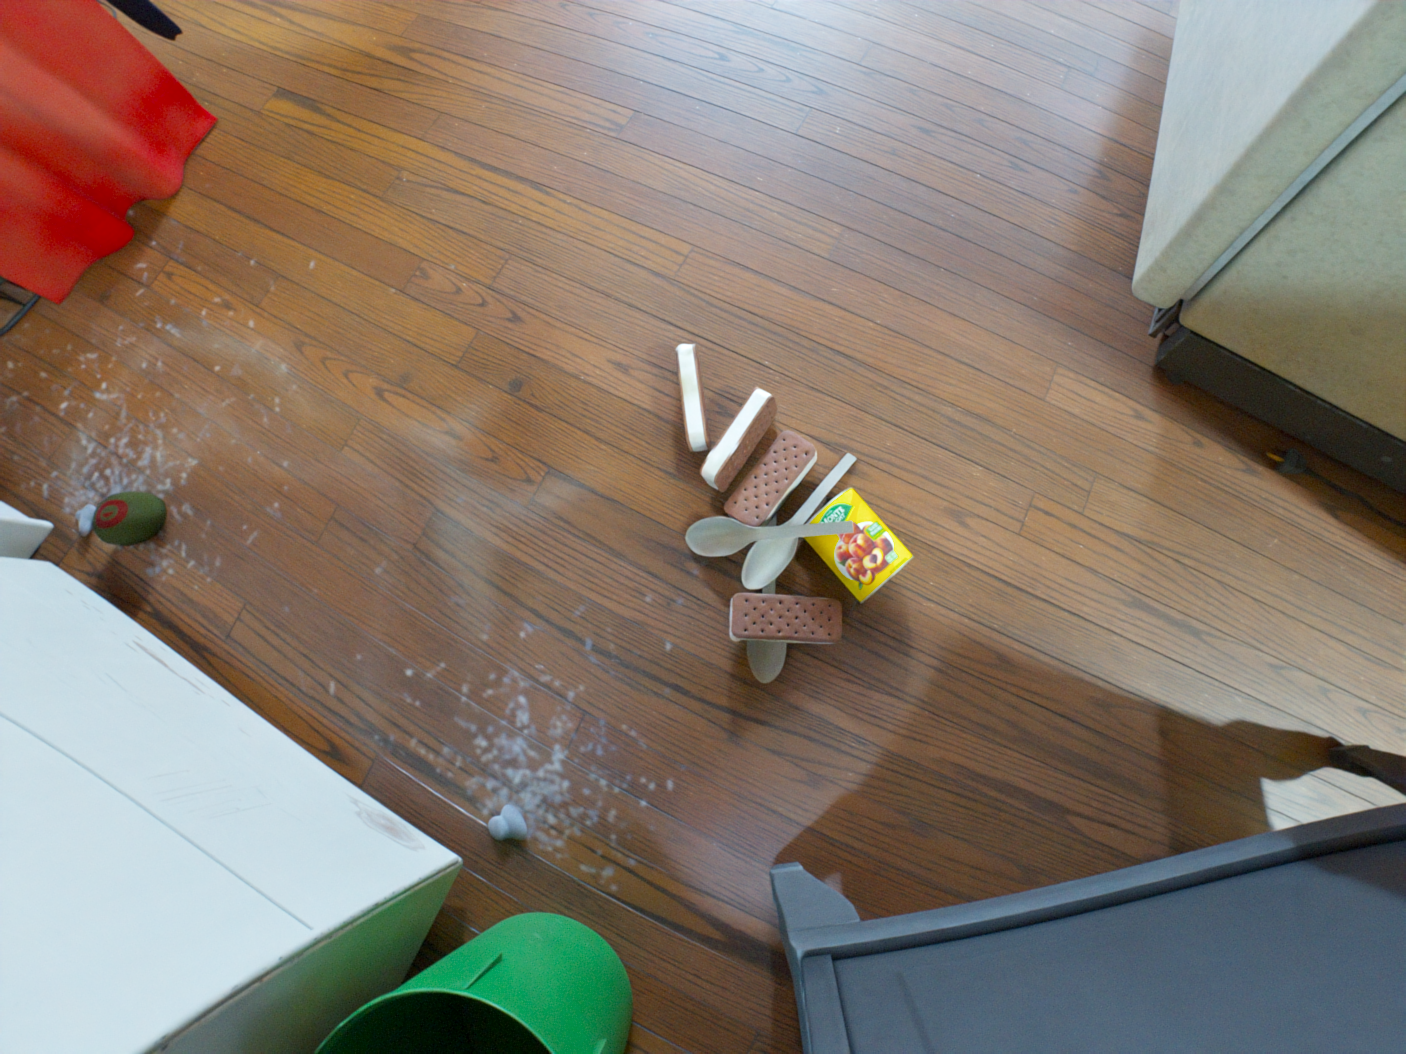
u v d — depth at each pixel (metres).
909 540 0.848
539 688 0.801
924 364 0.911
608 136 1.020
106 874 0.412
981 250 0.959
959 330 0.924
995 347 0.917
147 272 0.973
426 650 0.813
